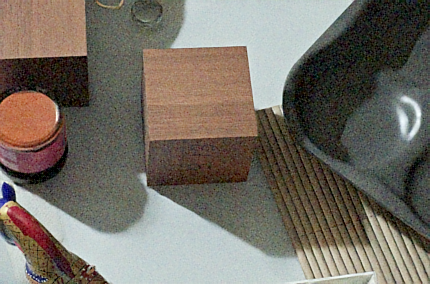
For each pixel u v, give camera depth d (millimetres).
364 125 726
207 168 685
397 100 733
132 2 769
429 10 771
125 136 719
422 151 714
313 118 725
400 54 755
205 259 683
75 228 686
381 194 671
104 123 722
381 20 762
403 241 693
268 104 739
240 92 665
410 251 690
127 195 700
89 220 690
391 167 706
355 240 690
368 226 696
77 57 670
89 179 703
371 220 698
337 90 736
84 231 686
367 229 695
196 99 661
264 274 682
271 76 749
